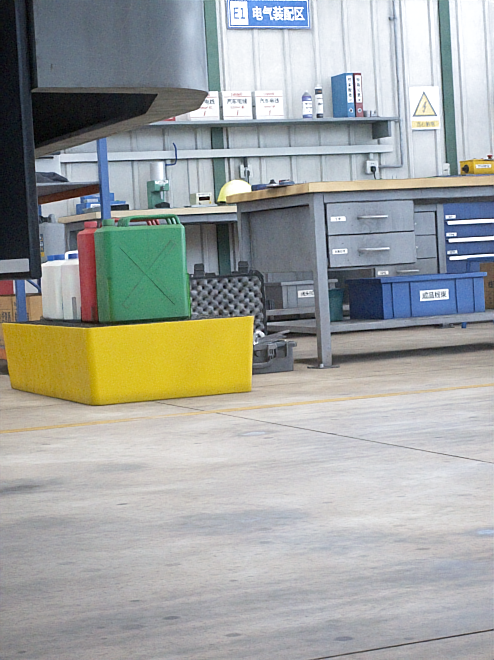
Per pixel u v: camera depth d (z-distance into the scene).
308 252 7.549
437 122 11.206
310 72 10.842
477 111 11.350
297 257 7.667
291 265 7.737
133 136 10.351
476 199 8.682
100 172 7.920
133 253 6.192
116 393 6.096
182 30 1.583
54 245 7.898
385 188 7.433
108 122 1.965
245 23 10.629
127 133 10.351
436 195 7.583
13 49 1.509
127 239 6.184
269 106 10.573
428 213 10.313
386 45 11.060
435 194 7.581
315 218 7.342
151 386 6.148
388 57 11.068
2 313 8.391
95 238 6.259
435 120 11.199
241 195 8.010
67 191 8.496
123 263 6.180
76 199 10.229
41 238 7.944
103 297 6.218
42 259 7.955
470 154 11.335
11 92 1.526
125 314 6.187
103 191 7.921
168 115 1.870
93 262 6.376
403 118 11.123
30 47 1.517
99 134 2.084
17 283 7.763
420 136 11.178
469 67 11.317
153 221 6.546
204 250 10.558
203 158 10.557
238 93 10.486
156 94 1.648
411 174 11.139
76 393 6.255
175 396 6.190
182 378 6.195
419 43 11.159
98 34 1.530
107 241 6.162
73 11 1.517
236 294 7.546
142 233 6.207
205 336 6.217
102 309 6.241
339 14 10.916
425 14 11.173
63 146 2.254
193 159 10.530
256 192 7.834
